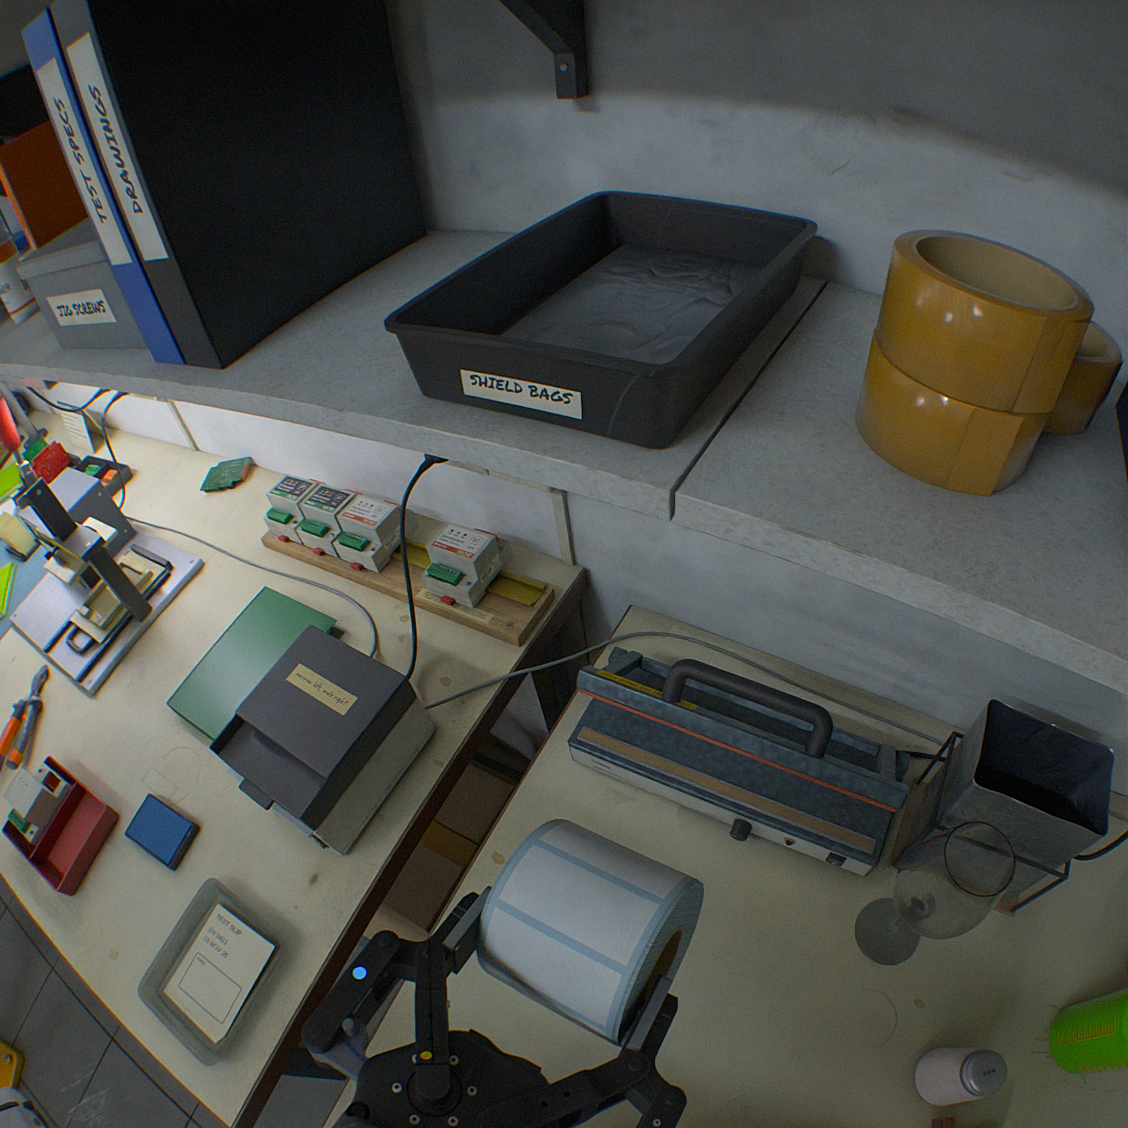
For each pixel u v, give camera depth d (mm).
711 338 271
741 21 282
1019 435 260
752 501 281
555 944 255
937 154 310
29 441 1123
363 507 786
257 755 584
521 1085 216
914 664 707
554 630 808
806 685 782
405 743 652
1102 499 292
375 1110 195
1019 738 562
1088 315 214
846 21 261
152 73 206
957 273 267
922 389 257
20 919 1381
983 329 220
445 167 442
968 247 254
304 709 592
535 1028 580
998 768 610
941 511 281
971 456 270
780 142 346
